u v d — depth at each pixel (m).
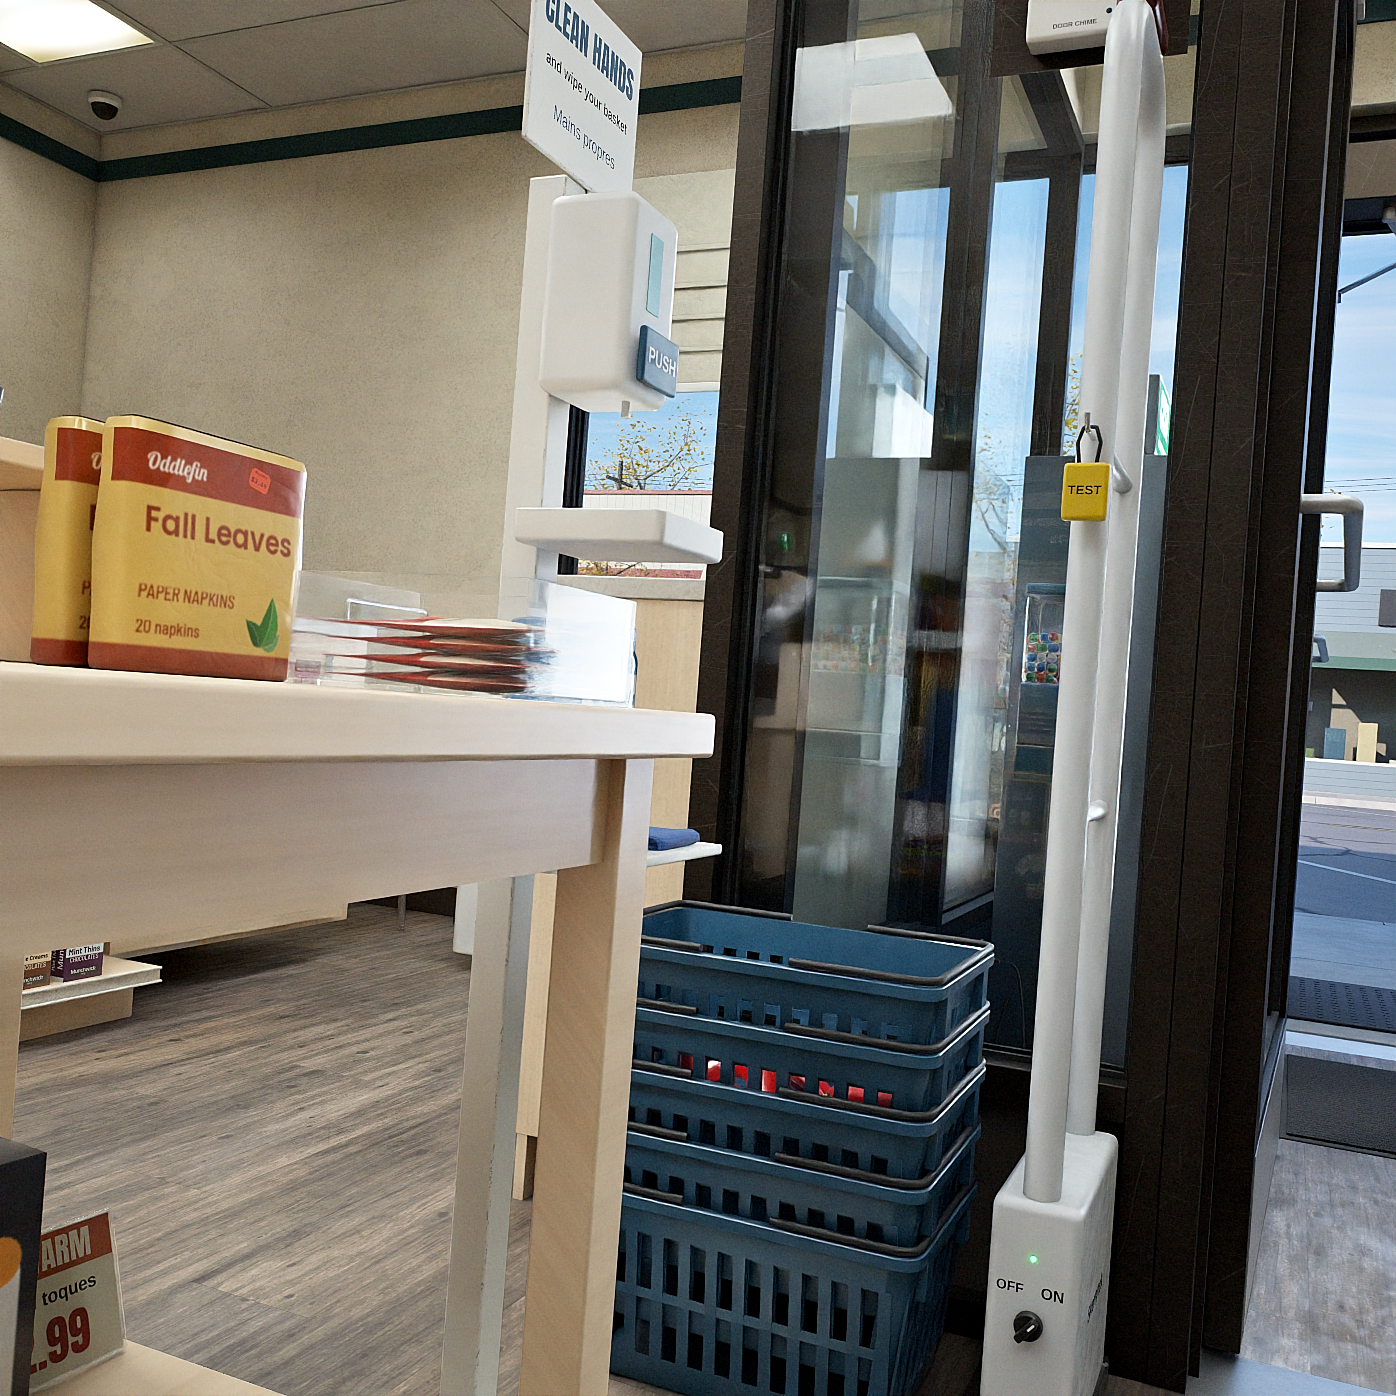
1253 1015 1.661
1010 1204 1.329
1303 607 2.458
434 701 0.613
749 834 1.932
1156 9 1.412
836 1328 1.512
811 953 1.704
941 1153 1.413
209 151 5.029
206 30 4.363
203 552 0.896
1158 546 3.094
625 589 1.977
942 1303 1.569
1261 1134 1.795
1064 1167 1.432
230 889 0.556
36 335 5.067
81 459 0.868
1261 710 1.670
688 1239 1.462
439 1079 2.612
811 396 1.918
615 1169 0.882
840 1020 1.403
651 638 1.961
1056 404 3.767
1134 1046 1.604
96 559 0.852
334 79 4.650
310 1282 1.692
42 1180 0.850
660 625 1.956
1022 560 3.219
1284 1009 2.471
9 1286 0.834
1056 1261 1.308
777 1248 1.419
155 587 0.864
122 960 2.916
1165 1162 1.586
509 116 4.495
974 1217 1.714
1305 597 2.471
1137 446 1.557
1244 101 1.592
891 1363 1.386
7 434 4.981
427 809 0.680
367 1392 1.440
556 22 1.195
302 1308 1.621
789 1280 1.416
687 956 1.461
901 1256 1.361
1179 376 1.611
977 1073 1.570
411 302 4.645
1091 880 1.556
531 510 1.182
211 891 0.546
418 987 3.399
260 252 4.927
